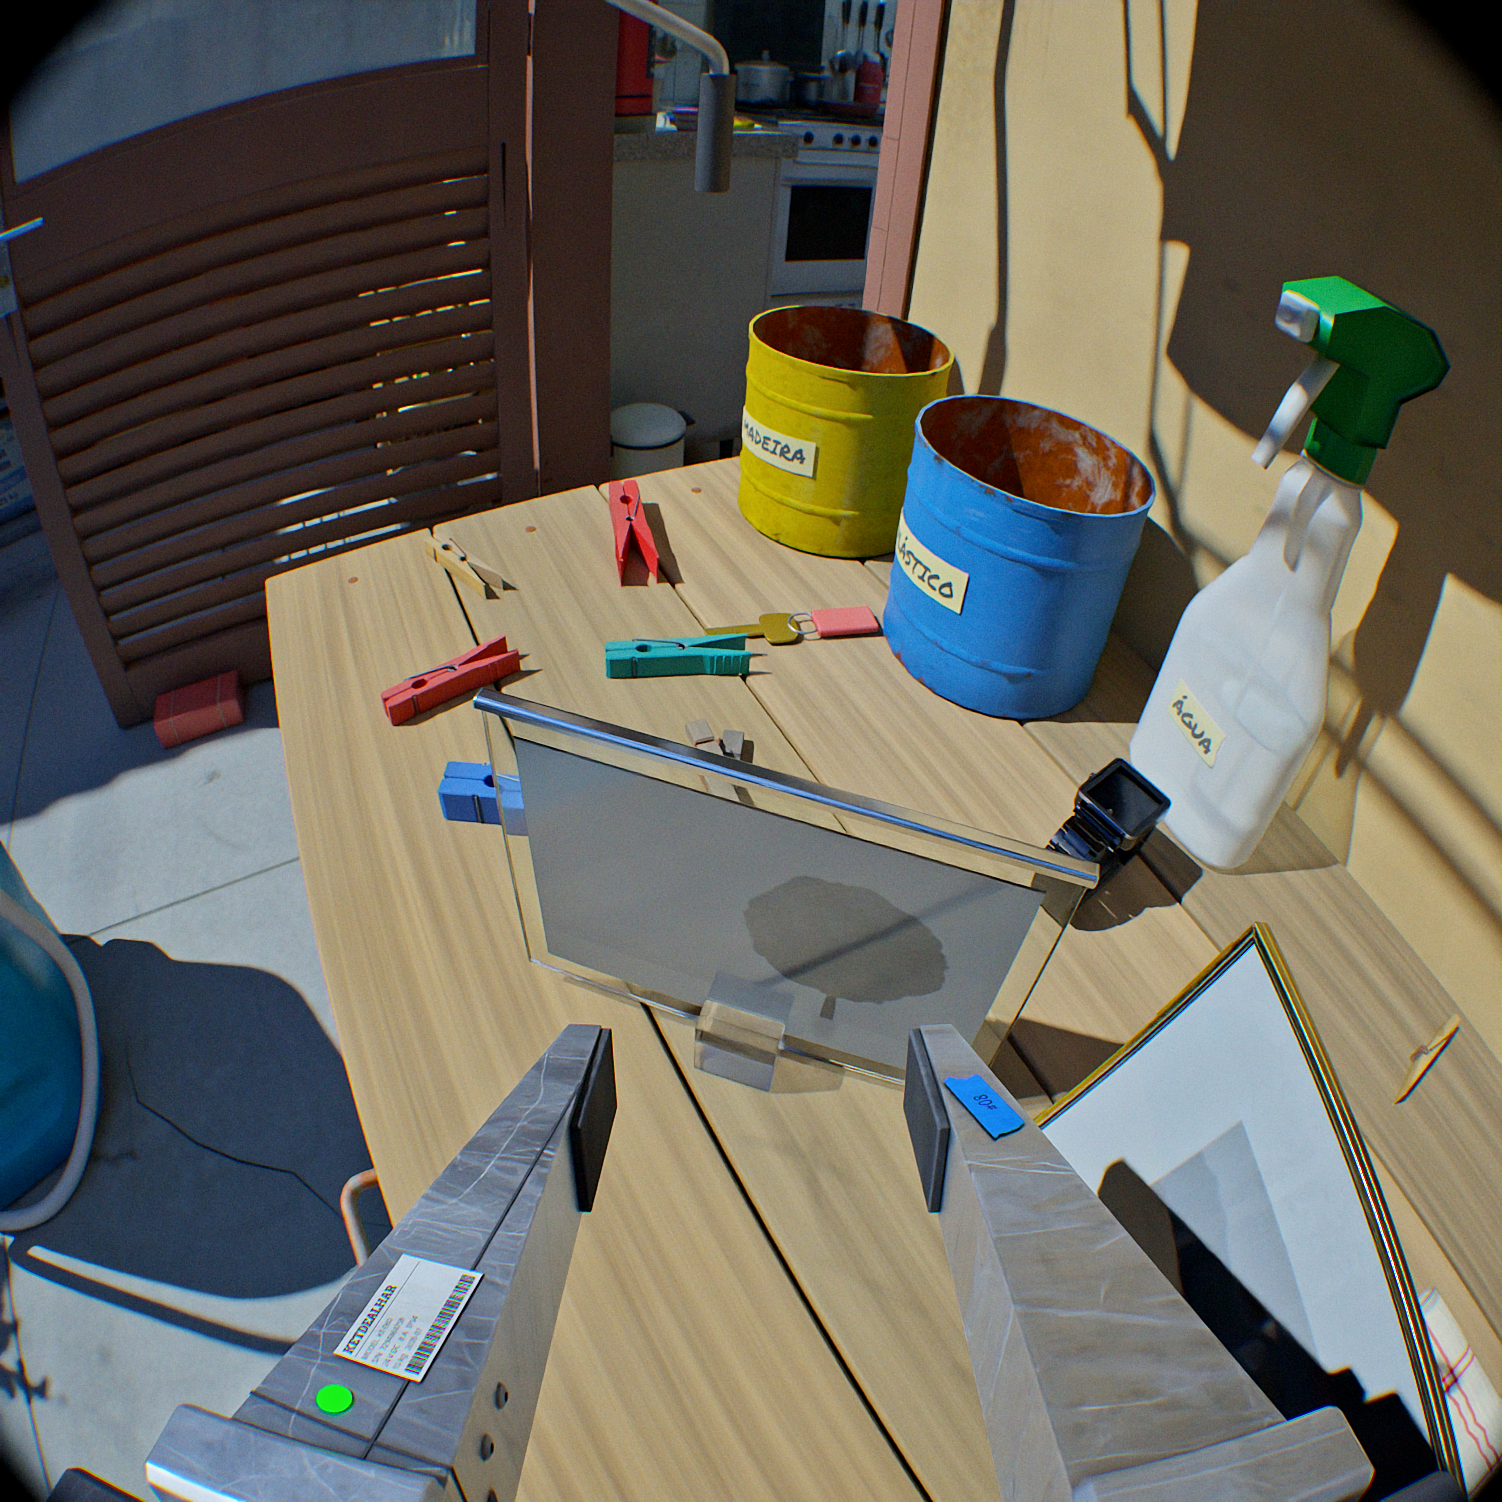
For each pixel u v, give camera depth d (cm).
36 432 104.9
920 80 49.4
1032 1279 9.3
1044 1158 11.7
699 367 199.6
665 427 183.2
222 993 116.2
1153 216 39.6
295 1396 6.9
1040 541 38.8
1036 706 45.6
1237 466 41.3
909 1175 29.4
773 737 43.8
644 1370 24.1
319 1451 6.0
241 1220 93.6
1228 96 31.5
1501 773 31.0
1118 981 35.4
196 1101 103.6
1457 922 34.9
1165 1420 6.7
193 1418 5.8
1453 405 28.1
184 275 106.4
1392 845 38.3
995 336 54.7
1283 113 29.2
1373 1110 30.8
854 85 294.4
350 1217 32.8
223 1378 78.3
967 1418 23.3
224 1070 107.8
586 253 141.8
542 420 160.6
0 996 77.4
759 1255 27.1
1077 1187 11.0
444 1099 29.8
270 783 145.3
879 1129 30.6
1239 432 40.4
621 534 52.3
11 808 133.8
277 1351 82.8
